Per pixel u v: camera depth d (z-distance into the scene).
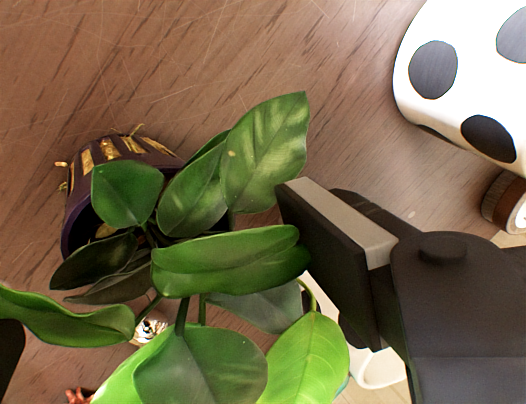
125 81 0.126
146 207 0.090
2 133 0.118
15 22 0.104
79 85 0.120
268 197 0.100
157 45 0.124
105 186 0.081
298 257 0.075
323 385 0.112
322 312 0.212
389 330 0.054
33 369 0.182
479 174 0.270
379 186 0.224
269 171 0.101
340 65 0.161
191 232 0.106
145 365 0.059
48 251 0.149
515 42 0.126
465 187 0.272
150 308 0.095
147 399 0.060
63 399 0.205
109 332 0.090
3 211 0.132
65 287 0.101
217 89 0.142
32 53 0.110
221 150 0.102
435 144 0.225
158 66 0.128
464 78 0.143
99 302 0.106
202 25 0.127
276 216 0.198
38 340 0.173
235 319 0.236
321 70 0.158
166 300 0.197
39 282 0.156
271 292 0.105
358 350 0.188
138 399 0.072
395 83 0.175
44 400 0.199
